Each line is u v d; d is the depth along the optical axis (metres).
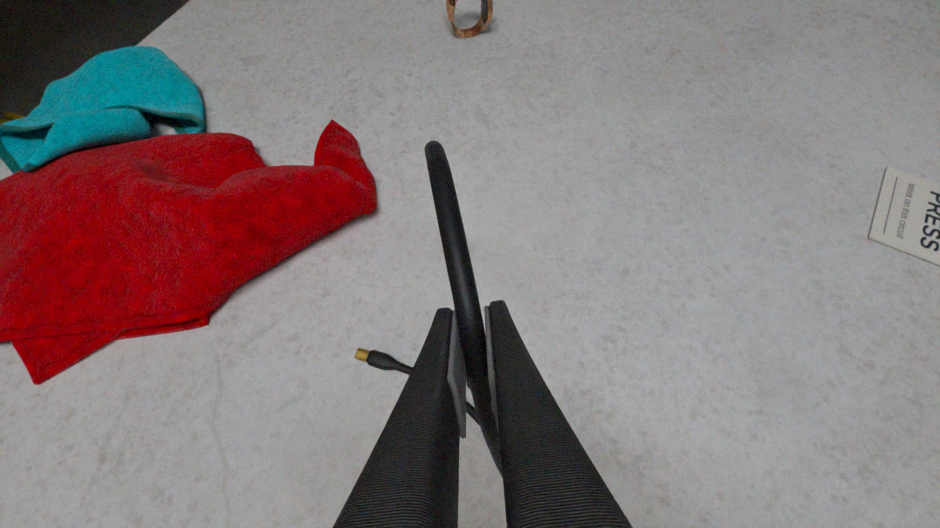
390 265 0.314
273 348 0.290
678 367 0.273
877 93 0.367
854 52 0.390
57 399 0.281
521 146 0.358
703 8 0.425
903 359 0.270
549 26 0.423
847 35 0.400
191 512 0.249
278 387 0.278
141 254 0.291
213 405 0.275
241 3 0.459
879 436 0.251
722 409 0.261
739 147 0.348
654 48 0.403
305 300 0.305
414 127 0.372
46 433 0.272
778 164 0.339
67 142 0.323
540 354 0.281
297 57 0.418
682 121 0.362
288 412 0.271
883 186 0.324
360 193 0.305
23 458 0.266
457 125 0.371
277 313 0.301
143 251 0.291
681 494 0.243
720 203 0.326
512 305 0.296
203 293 0.285
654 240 0.314
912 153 0.338
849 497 0.239
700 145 0.351
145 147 0.343
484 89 0.388
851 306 0.286
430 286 0.305
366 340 0.290
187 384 0.282
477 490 0.248
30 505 0.254
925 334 0.276
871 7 0.415
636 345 0.281
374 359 0.275
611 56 0.400
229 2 0.461
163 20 1.095
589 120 0.367
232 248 0.282
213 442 0.265
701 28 0.412
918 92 0.366
